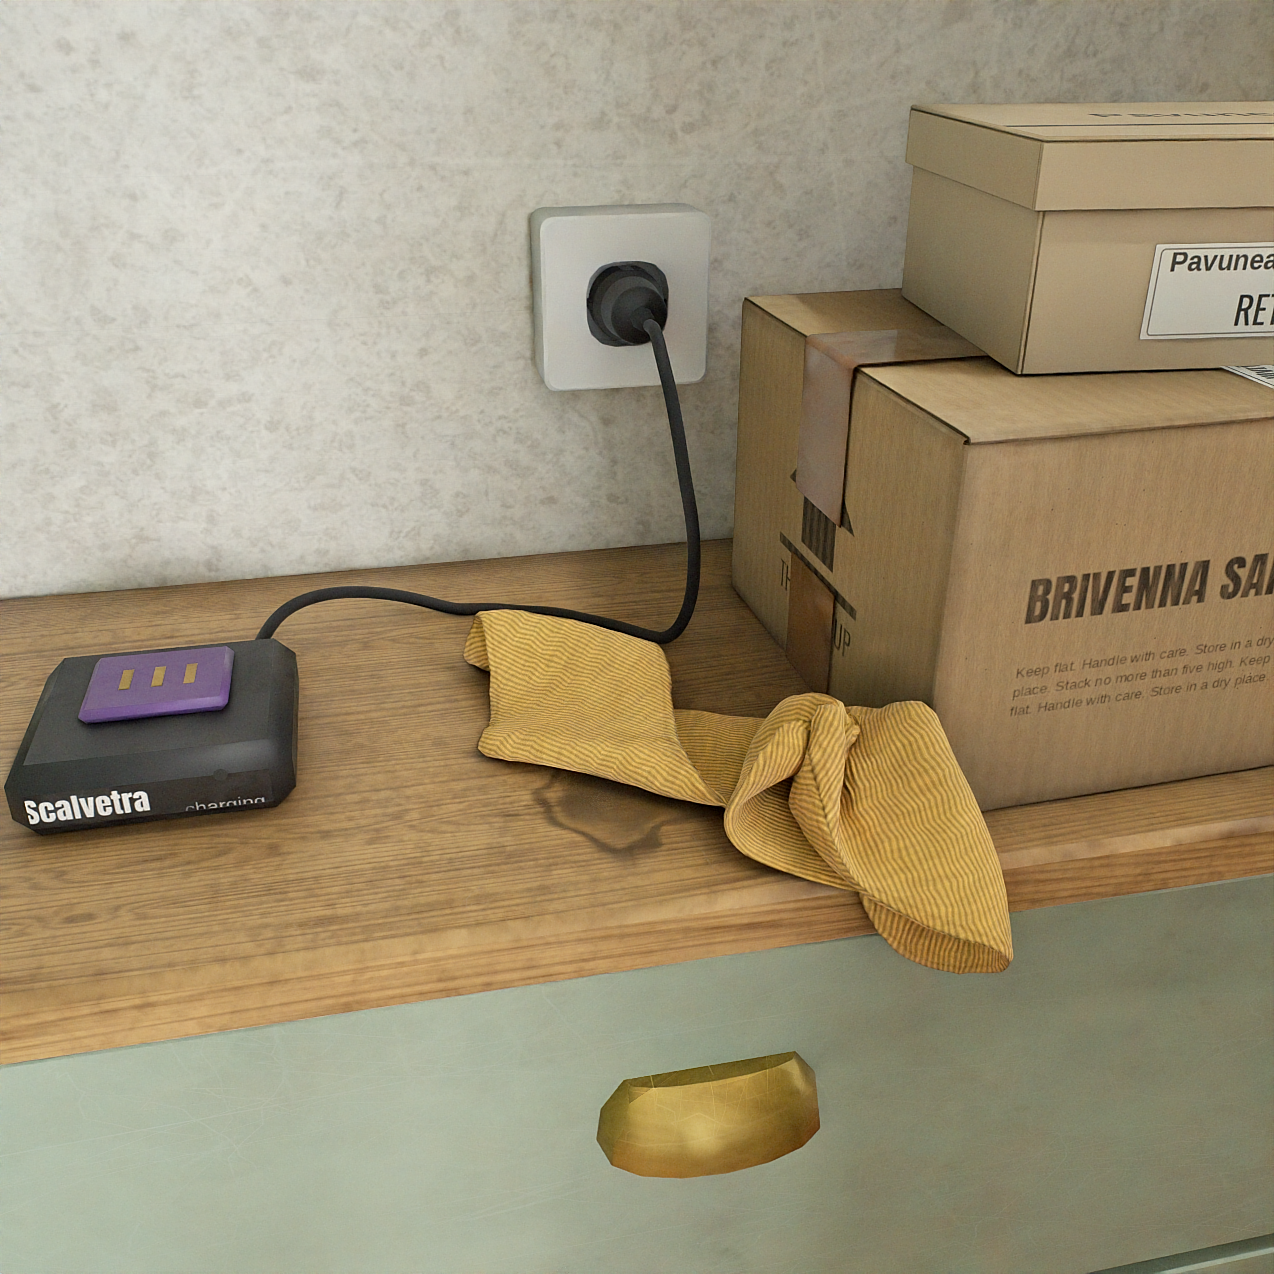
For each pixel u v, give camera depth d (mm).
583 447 680
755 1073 479
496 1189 487
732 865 445
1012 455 407
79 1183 441
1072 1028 518
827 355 495
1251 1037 546
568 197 621
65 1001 389
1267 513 444
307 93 576
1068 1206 571
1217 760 491
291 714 495
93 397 614
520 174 611
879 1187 536
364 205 602
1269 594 461
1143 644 456
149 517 646
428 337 636
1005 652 442
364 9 566
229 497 650
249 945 407
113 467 631
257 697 492
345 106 581
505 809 476
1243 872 477
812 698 460
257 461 645
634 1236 516
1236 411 424
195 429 631
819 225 654
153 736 466
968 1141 535
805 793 436
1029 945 491
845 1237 546
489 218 617
